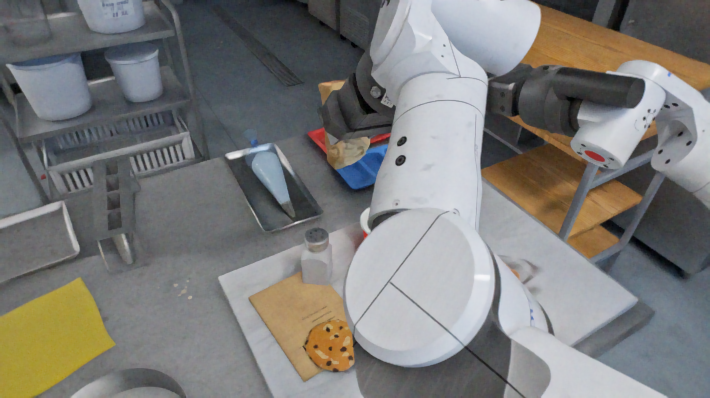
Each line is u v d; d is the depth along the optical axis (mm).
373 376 214
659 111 580
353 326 222
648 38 1769
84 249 871
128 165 926
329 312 741
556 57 1415
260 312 738
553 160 1880
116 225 833
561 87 562
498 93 664
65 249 868
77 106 1975
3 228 909
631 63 547
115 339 723
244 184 1032
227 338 728
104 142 2409
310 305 751
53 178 1992
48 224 920
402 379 206
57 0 2900
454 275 204
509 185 1745
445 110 305
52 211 949
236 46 3983
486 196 985
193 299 785
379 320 214
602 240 1838
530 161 1871
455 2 355
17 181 2472
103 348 709
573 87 548
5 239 886
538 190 1724
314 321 727
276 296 764
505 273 224
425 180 279
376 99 463
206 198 994
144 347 713
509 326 219
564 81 557
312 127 2961
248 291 776
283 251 849
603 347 733
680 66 1380
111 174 902
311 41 4104
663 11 1695
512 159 1880
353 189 1027
